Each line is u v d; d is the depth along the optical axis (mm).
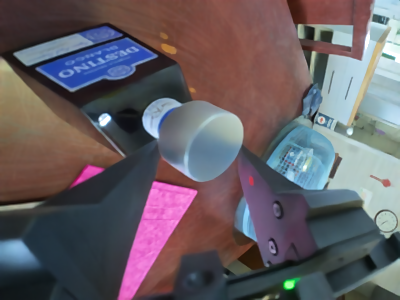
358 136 5263
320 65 1684
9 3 86
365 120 4432
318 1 448
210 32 241
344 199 65
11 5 87
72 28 121
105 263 51
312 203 58
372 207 2360
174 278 391
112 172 61
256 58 356
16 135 113
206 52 249
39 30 105
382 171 2402
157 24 178
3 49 92
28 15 97
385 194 2351
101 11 133
